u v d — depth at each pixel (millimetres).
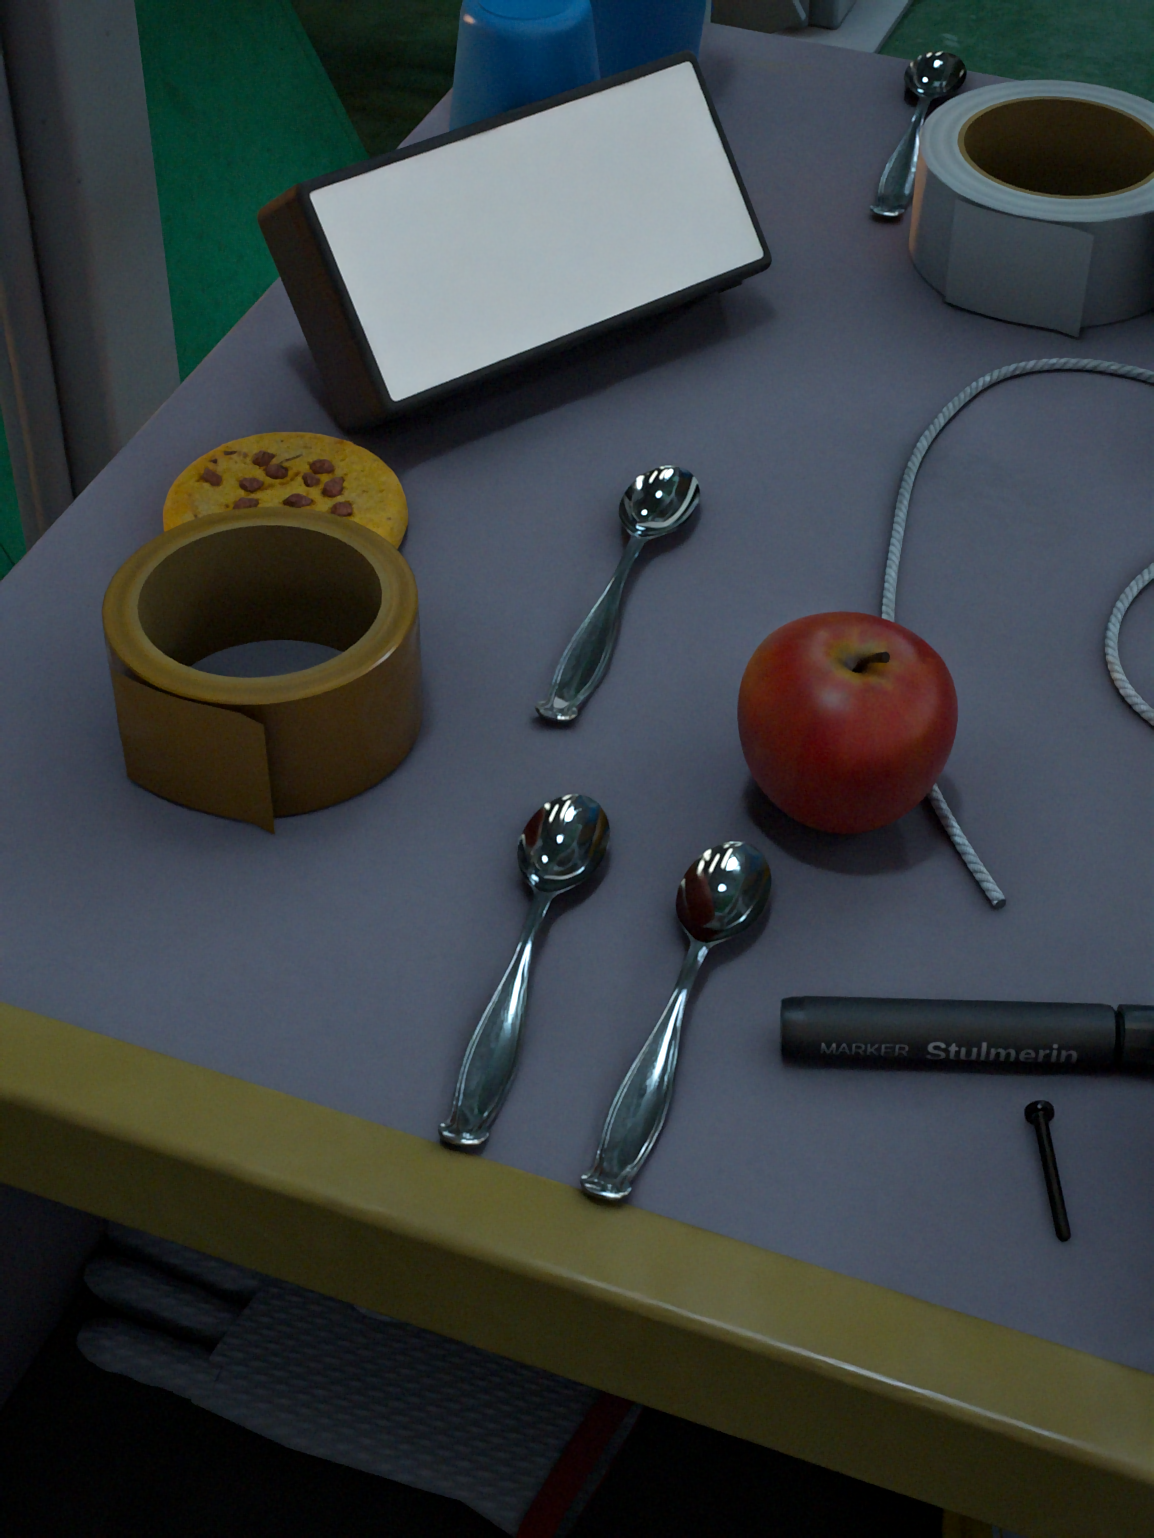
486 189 945
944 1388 657
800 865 796
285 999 756
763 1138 718
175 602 844
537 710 842
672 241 979
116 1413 1027
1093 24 2835
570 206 960
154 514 927
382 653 796
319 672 789
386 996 757
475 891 788
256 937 774
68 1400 1032
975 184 1001
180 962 767
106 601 815
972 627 880
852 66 1171
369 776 818
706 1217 698
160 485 939
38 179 1423
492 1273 692
